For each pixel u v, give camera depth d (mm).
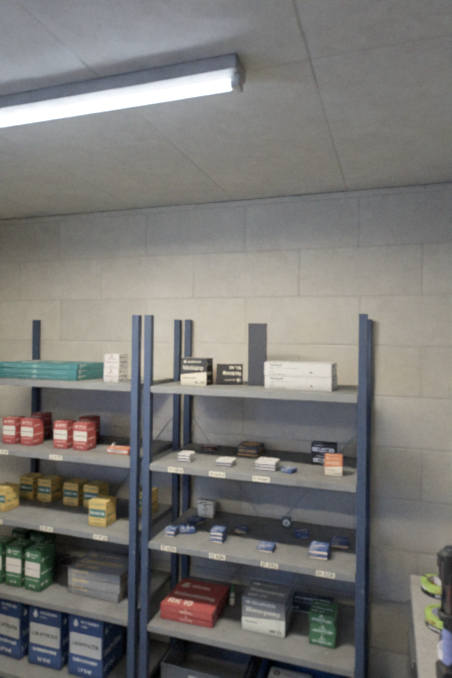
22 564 2567
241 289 2634
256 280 2607
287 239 2554
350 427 2448
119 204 2754
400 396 2375
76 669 2476
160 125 1732
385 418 2395
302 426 2525
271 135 1804
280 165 2110
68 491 2722
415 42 1239
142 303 2826
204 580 2658
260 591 2259
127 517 2546
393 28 1185
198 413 2711
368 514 2377
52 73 1404
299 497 2529
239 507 2635
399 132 1766
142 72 1376
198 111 1623
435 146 1888
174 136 1824
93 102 1466
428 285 2335
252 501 2610
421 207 2346
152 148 1941
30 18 1165
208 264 2696
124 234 2865
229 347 2655
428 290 2335
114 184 2399
